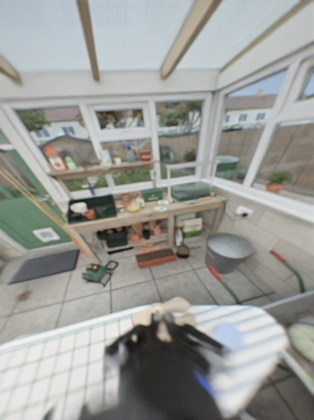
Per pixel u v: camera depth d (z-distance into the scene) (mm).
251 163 1154
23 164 1337
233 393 346
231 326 323
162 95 1197
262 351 407
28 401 362
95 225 1280
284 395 760
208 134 1514
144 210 1355
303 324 758
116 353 140
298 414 706
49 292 1435
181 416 68
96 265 1411
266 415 711
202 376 95
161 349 138
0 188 1432
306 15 652
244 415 668
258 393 773
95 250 1700
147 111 1262
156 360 101
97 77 992
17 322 1204
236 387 353
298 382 795
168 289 1356
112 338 465
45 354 443
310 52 689
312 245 882
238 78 1027
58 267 1721
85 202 1506
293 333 727
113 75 1043
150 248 1833
